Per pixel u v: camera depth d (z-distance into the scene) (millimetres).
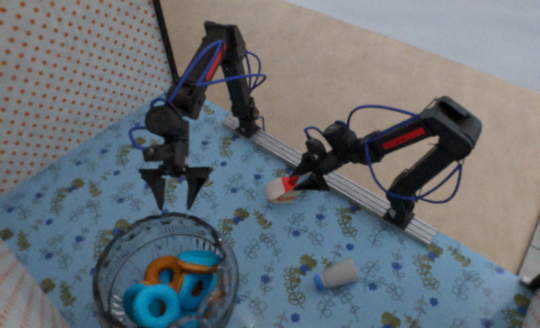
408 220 1080
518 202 2219
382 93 2932
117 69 1324
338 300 956
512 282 974
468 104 2827
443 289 969
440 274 997
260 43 3451
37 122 1180
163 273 853
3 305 531
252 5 3953
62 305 956
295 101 2889
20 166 1201
